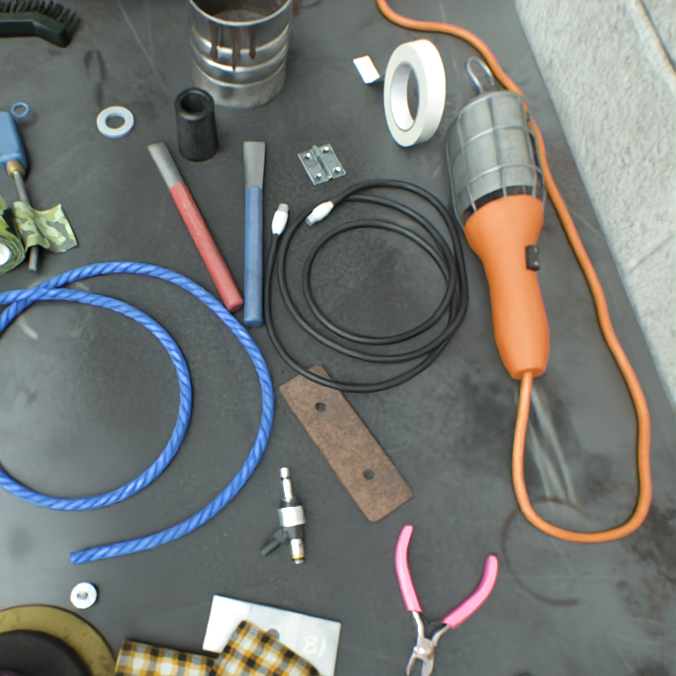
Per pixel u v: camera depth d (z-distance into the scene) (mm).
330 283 482
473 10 577
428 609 404
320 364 460
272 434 443
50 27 545
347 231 498
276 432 443
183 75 550
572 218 503
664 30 425
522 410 420
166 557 415
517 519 424
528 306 417
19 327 470
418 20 573
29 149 524
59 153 523
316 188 511
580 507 427
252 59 486
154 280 483
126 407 449
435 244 495
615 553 417
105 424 445
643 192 463
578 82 519
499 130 448
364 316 473
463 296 470
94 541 418
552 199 504
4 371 458
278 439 441
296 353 463
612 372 460
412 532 420
